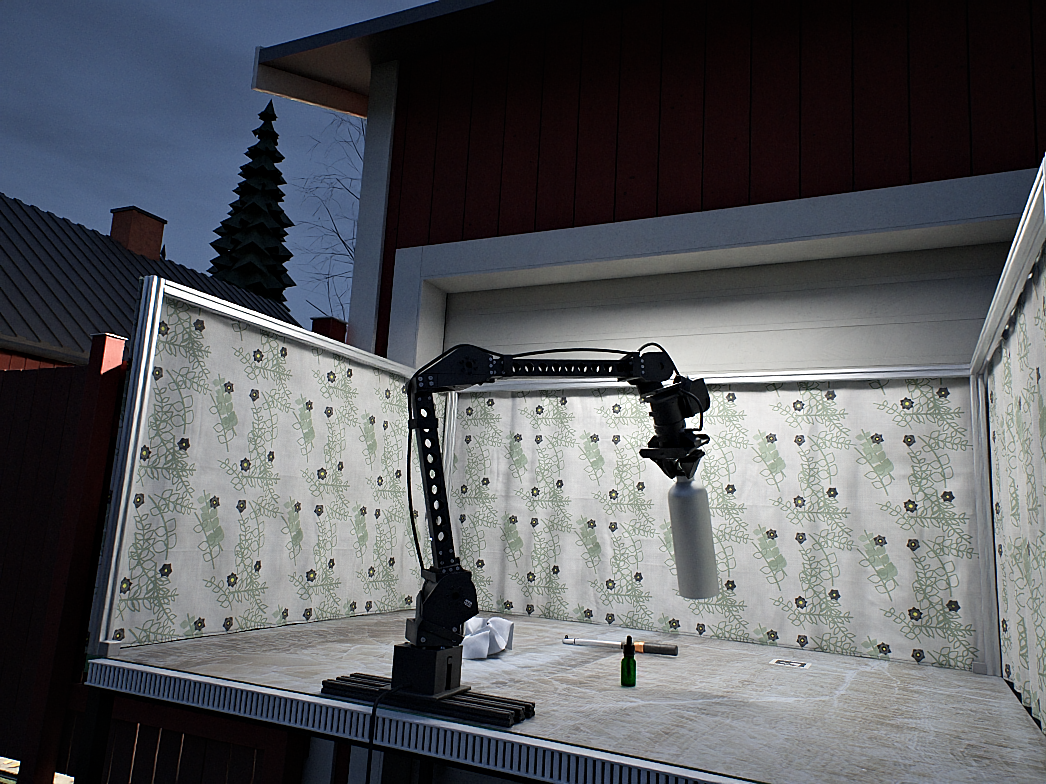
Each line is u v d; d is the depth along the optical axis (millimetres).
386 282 2905
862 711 1420
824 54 2348
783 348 2397
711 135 2455
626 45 2647
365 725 1210
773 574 2234
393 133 3018
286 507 2077
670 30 2585
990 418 2013
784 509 2258
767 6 2454
